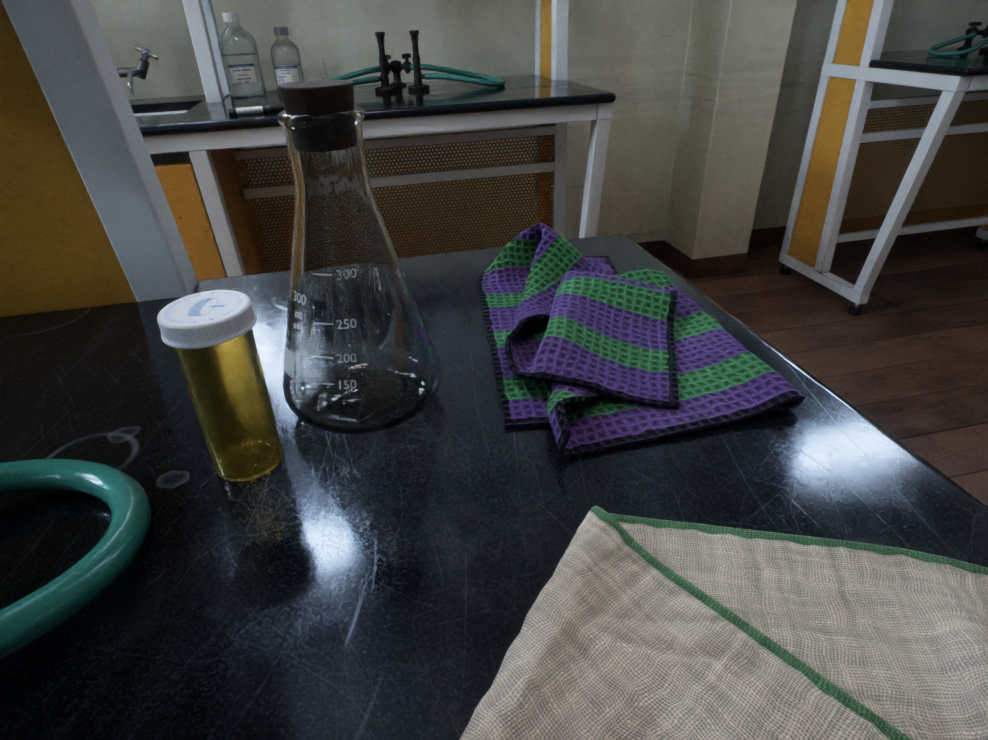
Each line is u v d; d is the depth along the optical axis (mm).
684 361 355
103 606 228
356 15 1976
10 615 192
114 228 446
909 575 223
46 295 466
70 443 317
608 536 237
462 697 192
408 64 1717
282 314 444
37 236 444
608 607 211
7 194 427
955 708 180
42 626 197
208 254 1496
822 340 1981
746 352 350
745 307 2215
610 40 2178
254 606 225
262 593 230
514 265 479
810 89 2429
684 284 463
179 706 193
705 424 303
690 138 2310
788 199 2659
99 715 192
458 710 188
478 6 2037
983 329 2003
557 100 1429
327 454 301
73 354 403
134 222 446
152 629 218
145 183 438
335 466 293
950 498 258
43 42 383
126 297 479
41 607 198
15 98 401
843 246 2706
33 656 211
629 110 2317
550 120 1465
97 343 415
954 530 243
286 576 236
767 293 2311
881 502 258
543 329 396
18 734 187
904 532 243
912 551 233
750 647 200
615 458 290
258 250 1863
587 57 2190
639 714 183
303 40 1979
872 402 1672
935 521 247
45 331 435
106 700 196
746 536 243
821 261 2237
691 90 2258
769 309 2194
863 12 1920
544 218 2055
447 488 276
